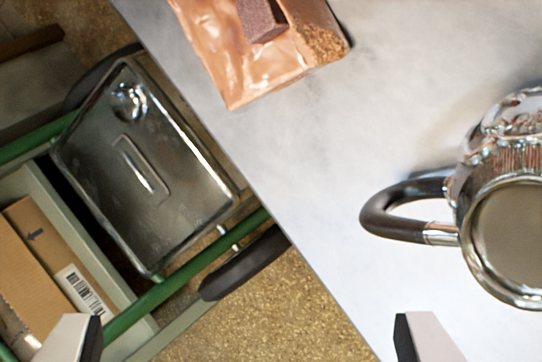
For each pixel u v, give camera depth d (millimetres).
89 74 1181
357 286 367
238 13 280
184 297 1645
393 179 325
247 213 1429
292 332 1541
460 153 242
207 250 1209
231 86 309
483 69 278
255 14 275
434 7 273
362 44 296
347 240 355
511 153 224
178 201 1002
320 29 284
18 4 1415
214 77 311
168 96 931
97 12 1334
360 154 326
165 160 974
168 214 1024
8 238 1295
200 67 341
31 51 1351
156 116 941
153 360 1823
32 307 1289
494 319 338
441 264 337
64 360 135
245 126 347
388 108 307
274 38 285
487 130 235
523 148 222
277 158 349
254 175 361
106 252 1694
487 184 227
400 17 282
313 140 334
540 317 326
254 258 1258
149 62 929
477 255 240
